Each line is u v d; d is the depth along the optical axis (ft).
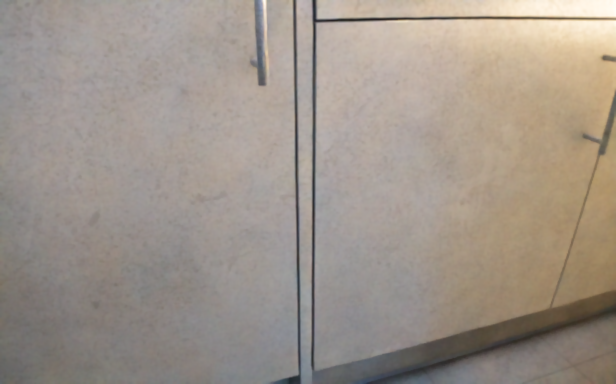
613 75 2.166
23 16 1.339
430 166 2.068
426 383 2.955
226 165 1.767
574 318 3.433
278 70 1.661
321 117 1.797
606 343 3.222
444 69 1.865
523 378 2.961
